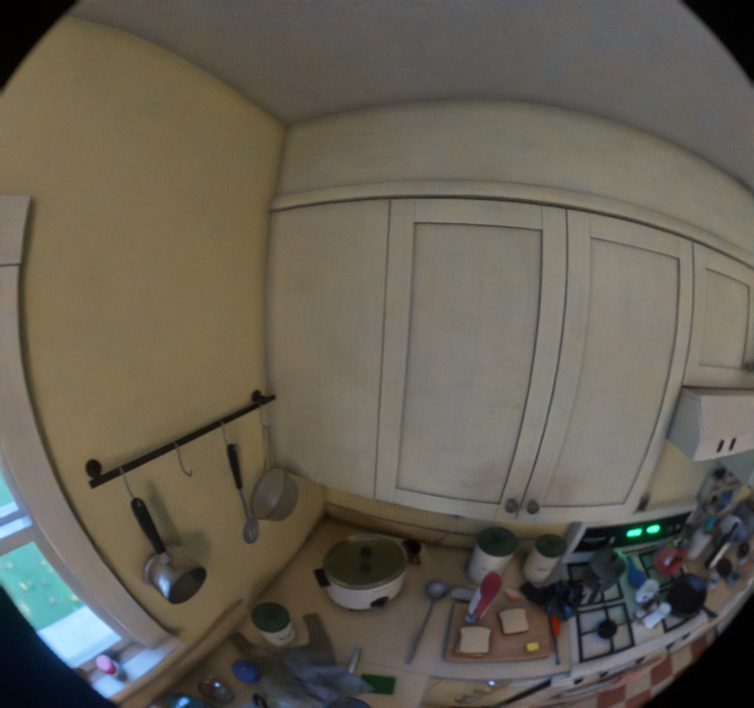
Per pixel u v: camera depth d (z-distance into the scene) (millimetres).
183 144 378
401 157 571
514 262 525
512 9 189
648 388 445
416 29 291
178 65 270
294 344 705
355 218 612
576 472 523
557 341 508
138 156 295
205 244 504
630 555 645
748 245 242
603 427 493
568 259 479
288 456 768
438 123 531
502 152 499
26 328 161
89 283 271
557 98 398
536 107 447
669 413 417
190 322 496
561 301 496
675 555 413
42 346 193
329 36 313
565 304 496
